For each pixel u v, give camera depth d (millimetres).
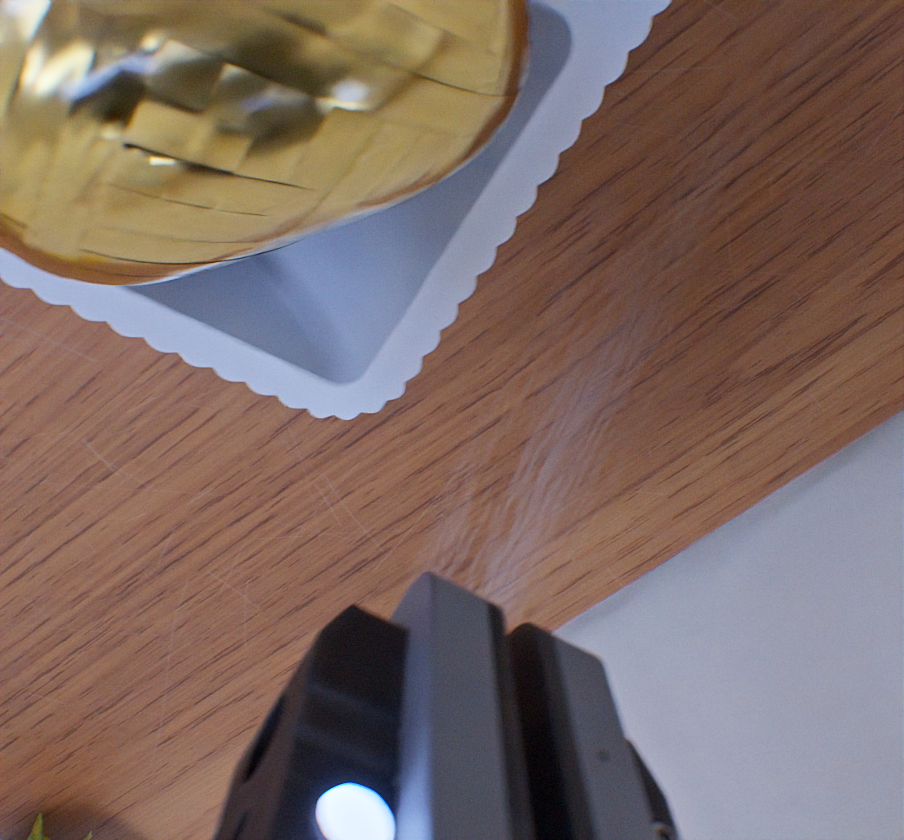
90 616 228
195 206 75
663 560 263
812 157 192
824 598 250
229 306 131
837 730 223
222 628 240
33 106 66
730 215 197
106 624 231
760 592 265
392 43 68
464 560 245
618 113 177
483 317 199
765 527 280
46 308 176
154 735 261
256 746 56
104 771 266
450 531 237
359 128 73
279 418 204
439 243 123
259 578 232
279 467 212
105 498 207
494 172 116
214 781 281
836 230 205
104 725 254
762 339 220
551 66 112
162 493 209
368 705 51
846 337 226
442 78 72
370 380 131
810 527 269
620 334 210
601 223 191
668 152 185
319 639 54
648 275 202
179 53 65
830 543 261
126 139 68
